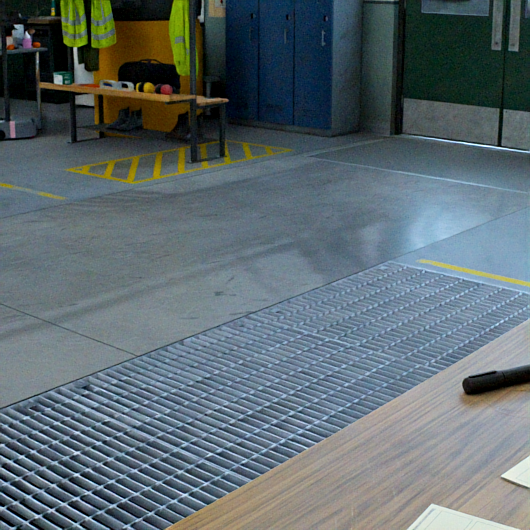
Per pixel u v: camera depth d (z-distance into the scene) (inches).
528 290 164.17
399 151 294.90
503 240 195.67
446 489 32.64
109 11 279.82
